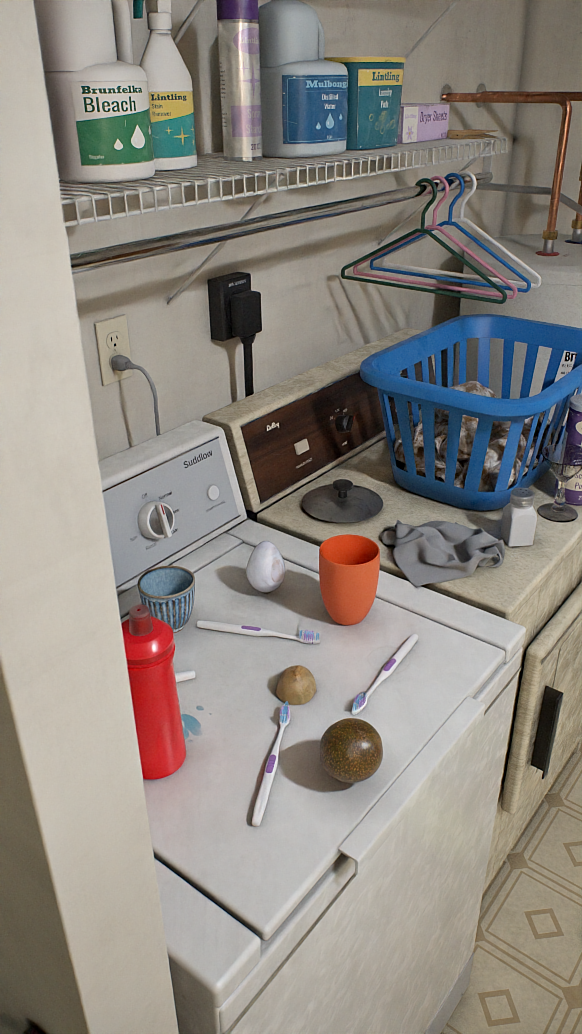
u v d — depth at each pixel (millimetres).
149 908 599
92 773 501
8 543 398
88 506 434
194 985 744
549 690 1452
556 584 1448
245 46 1241
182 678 1084
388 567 1348
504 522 1400
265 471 1521
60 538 424
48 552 421
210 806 903
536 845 1941
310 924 851
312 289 1858
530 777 1583
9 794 489
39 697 446
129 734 519
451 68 2053
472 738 1131
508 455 1412
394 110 1515
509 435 1380
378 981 1112
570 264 1955
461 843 1252
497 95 1981
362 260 1784
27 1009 671
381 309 2124
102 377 1433
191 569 1336
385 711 1035
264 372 1806
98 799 514
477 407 1332
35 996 638
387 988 1159
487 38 2151
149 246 1090
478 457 1420
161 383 1560
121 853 551
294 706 1045
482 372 1814
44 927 551
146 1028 648
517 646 1178
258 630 1170
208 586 1292
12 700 431
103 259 1034
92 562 448
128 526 1282
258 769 951
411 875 1090
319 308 1902
